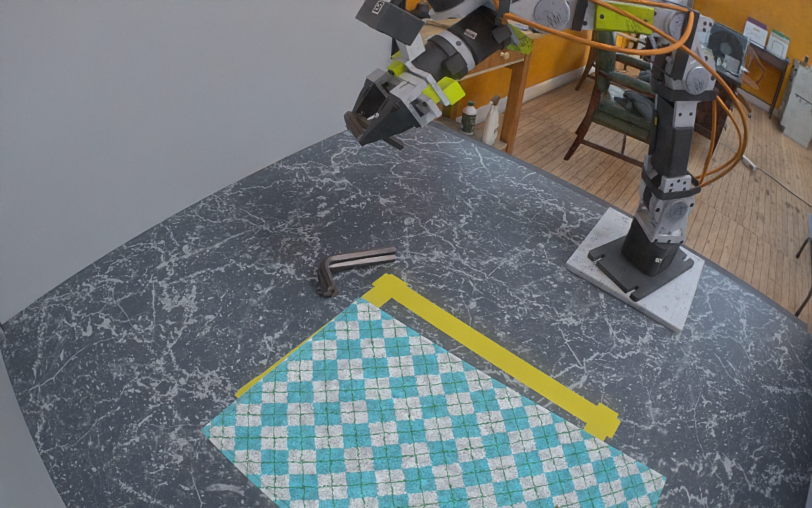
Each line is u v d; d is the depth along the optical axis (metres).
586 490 0.479
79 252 0.676
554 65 3.507
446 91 0.475
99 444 0.471
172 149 0.748
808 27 3.602
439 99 0.478
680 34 0.461
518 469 0.504
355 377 0.591
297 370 0.592
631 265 0.759
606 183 2.592
